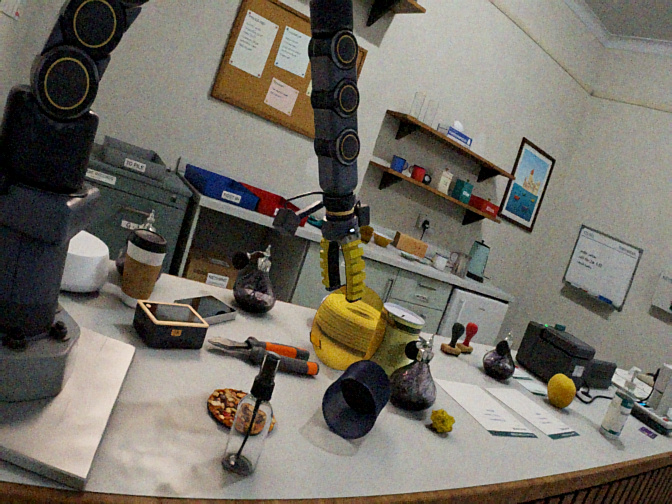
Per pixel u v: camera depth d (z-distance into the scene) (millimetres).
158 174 2074
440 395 1009
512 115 3687
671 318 3226
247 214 2291
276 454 592
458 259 3237
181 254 2238
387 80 3067
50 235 423
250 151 2761
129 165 2007
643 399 1639
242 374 754
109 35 435
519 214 4011
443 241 3668
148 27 2307
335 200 681
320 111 659
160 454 497
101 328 687
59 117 424
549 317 4093
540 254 4293
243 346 813
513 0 3397
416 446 756
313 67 650
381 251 2847
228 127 2661
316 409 746
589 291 3821
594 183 3970
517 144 3796
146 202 2063
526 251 4201
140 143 2449
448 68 3272
